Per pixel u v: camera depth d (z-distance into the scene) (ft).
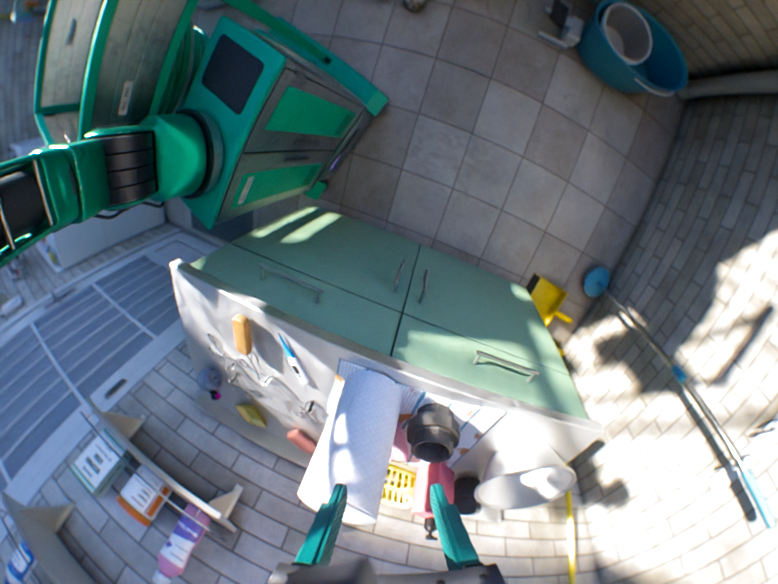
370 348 1.692
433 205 3.742
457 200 3.636
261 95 1.167
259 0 2.565
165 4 0.626
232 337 1.719
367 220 4.042
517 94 2.782
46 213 0.398
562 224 3.427
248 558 1.335
